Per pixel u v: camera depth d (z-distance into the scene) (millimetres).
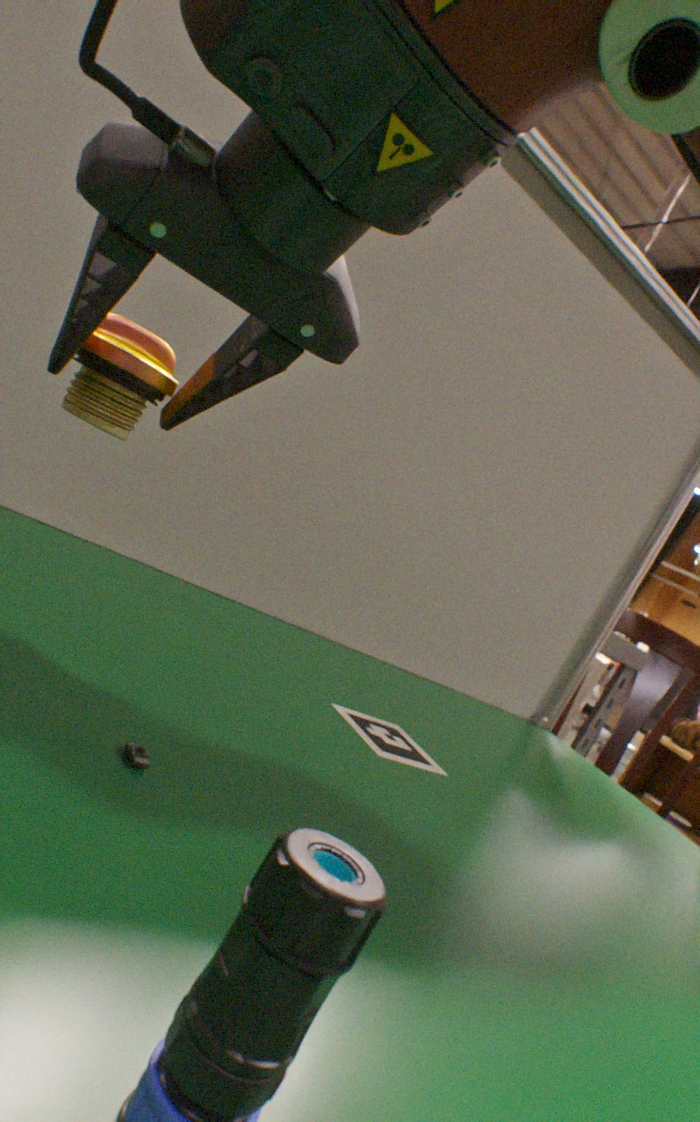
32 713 427
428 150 236
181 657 657
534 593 1235
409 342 965
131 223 273
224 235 279
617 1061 413
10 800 343
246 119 266
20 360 759
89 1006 260
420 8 208
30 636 525
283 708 676
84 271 297
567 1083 368
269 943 161
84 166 266
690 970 603
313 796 530
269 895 166
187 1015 171
